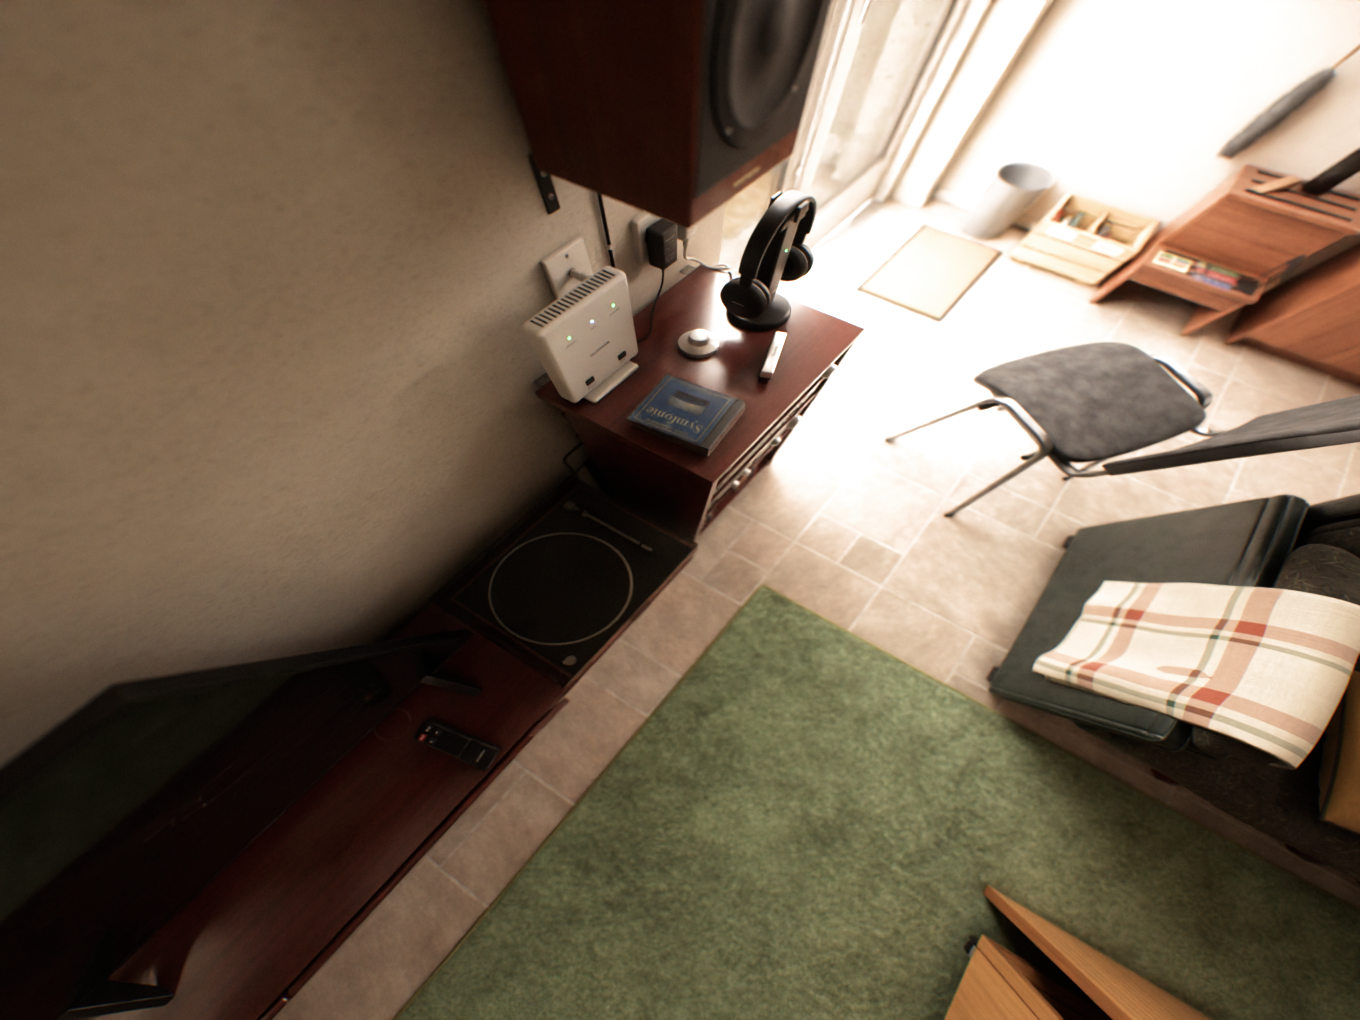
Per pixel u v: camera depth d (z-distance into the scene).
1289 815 0.803
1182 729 0.774
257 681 0.415
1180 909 1.034
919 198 2.042
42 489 0.326
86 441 0.326
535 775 1.136
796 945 0.997
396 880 0.742
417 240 0.408
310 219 0.336
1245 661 0.759
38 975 0.486
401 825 0.775
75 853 0.387
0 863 0.328
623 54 0.284
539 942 0.994
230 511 0.455
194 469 0.399
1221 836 1.094
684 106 0.294
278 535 0.526
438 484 0.701
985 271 1.909
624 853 1.062
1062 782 1.133
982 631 1.297
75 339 0.285
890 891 1.038
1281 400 1.655
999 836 1.088
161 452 0.369
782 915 1.019
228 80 0.259
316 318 0.388
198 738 0.407
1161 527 1.122
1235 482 1.511
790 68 0.335
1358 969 0.996
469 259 0.463
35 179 0.233
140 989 0.670
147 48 0.232
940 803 1.112
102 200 0.255
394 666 0.650
